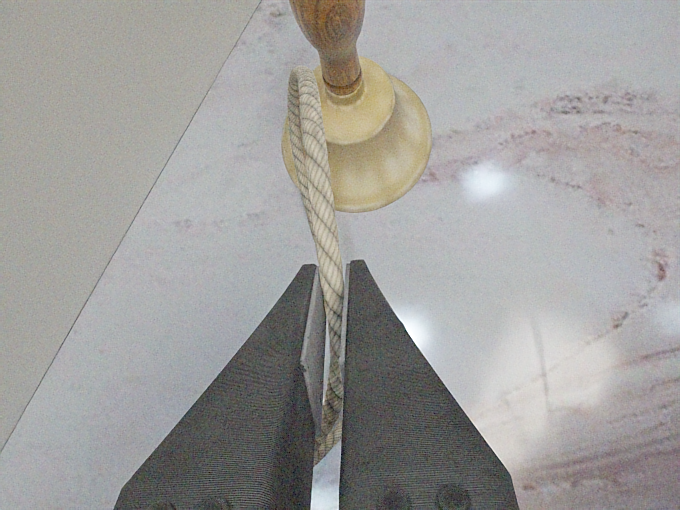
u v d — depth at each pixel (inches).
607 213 11.80
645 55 12.25
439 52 12.70
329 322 5.83
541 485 11.11
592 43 12.40
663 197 11.74
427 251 12.04
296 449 3.96
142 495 3.34
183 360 12.17
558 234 11.83
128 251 12.67
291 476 3.72
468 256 11.94
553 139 12.15
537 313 11.62
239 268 12.37
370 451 3.44
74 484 11.98
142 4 9.78
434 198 12.20
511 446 11.27
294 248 12.32
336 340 5.88
